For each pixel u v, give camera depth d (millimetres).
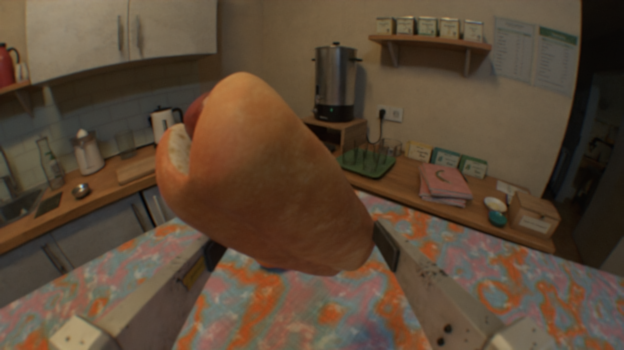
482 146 867
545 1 405
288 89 1574
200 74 1262
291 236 71
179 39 823
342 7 1071
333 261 102
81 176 642
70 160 678
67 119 620
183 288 55
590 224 949
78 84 626
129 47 636
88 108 716
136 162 763
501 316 218
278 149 54
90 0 389
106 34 521
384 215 517
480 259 349
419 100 1013
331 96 1025
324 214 73
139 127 1019
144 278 287
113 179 647
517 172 769
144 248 356
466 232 434
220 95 52
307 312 282
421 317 54
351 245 98
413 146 1018
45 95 473
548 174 650
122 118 912
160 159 53
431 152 983
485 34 674
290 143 58
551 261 282
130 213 651
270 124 54
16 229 237
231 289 309
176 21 769
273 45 1517
